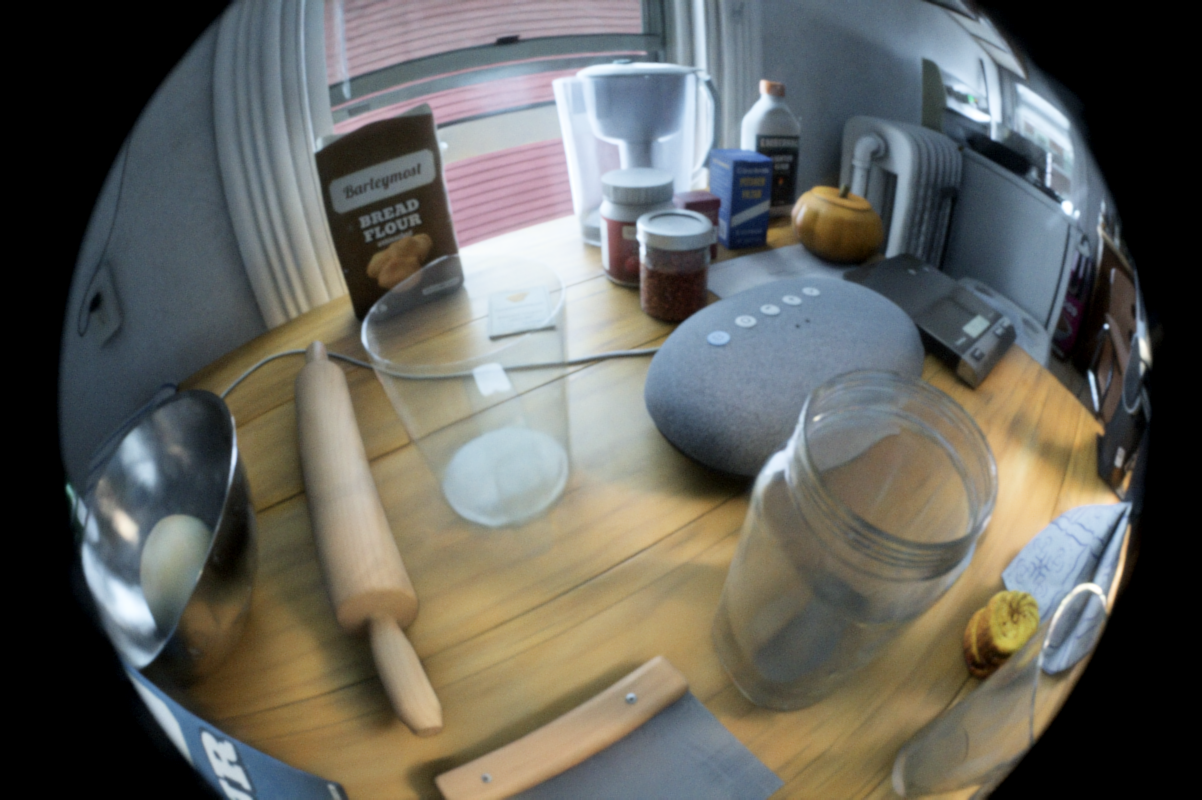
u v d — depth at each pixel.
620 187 0.479
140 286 0.419
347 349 0.505
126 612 0.174
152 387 0.513
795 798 0.170
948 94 0.930
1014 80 1.300
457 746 0.209
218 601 0.179
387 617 0.238
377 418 0.415
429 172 0.466
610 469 0.360
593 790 0.189
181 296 0.491
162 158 0.335
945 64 1.098
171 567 0.204
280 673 0.227
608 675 0.245
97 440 0.431
